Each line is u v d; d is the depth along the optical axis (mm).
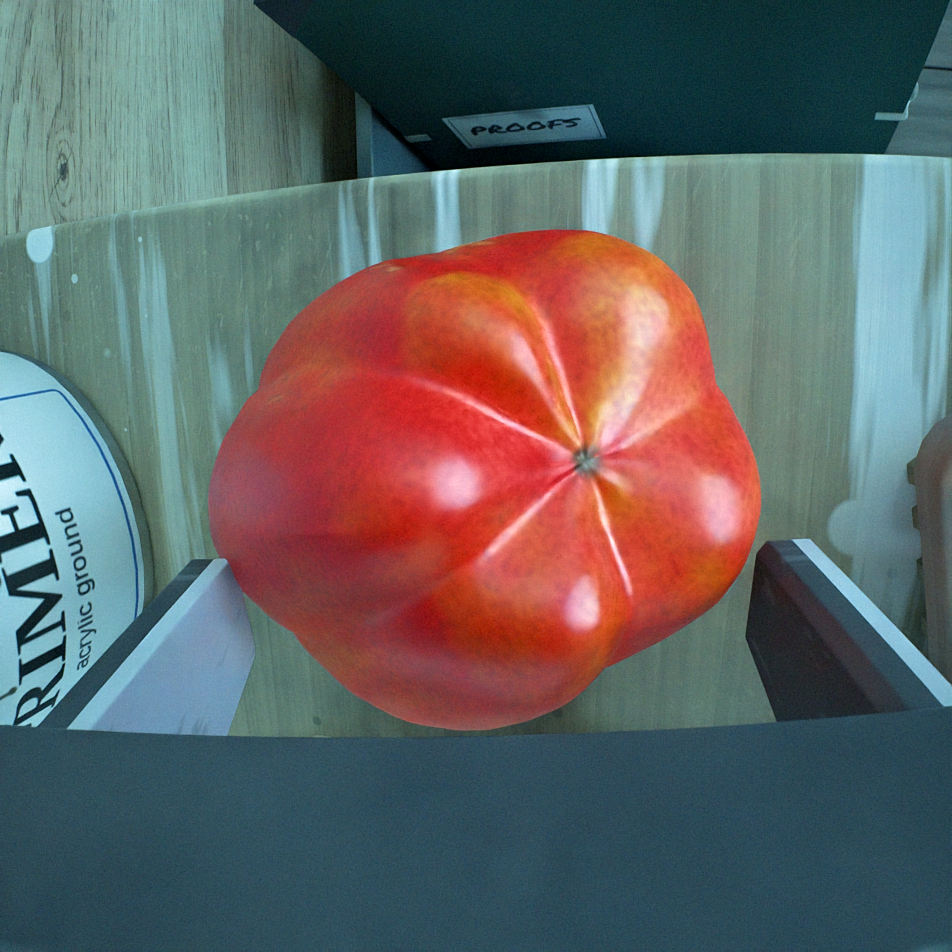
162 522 221
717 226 155
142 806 52
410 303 95
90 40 395
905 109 537
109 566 207
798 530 164
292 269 188
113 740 58
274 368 118
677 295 102
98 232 205
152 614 103
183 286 200
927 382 148
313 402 98
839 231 147
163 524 222
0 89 341
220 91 521
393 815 51
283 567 100
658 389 102
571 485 98
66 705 81
